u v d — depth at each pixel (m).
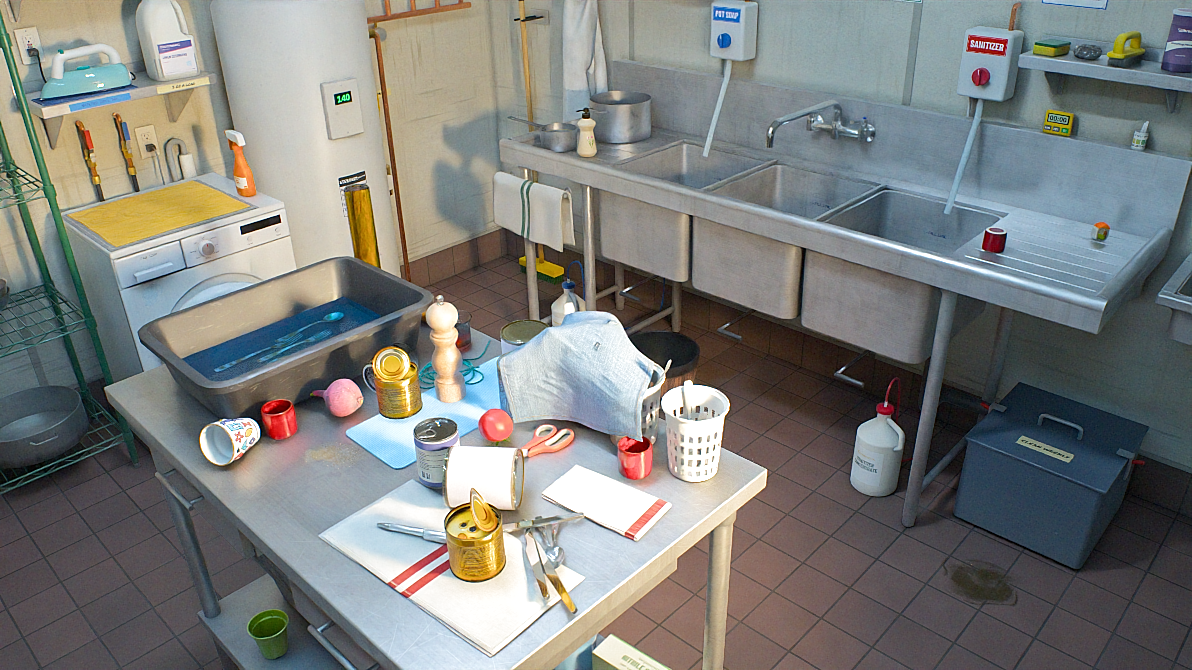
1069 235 2.517
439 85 4.093
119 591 2.568
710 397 1.533
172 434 1.686
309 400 1.786
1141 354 2.666
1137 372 2.693
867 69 2.963
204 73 3.042
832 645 2.338
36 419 3.123
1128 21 2.370
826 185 3.085
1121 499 2.734
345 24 3.050
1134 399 2.729
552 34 3.930
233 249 2.942
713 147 3.385
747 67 3.291
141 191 3.179
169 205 3.010
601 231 3.231
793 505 2.856
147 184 3.272
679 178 3.504
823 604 2.470
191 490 1.748
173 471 1.771
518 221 3.338
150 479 3.053
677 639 2.374
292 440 1.661
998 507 2.642
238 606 2.190
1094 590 2.476
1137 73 2.253
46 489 3.010
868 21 2.898
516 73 4.188
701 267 2.951
